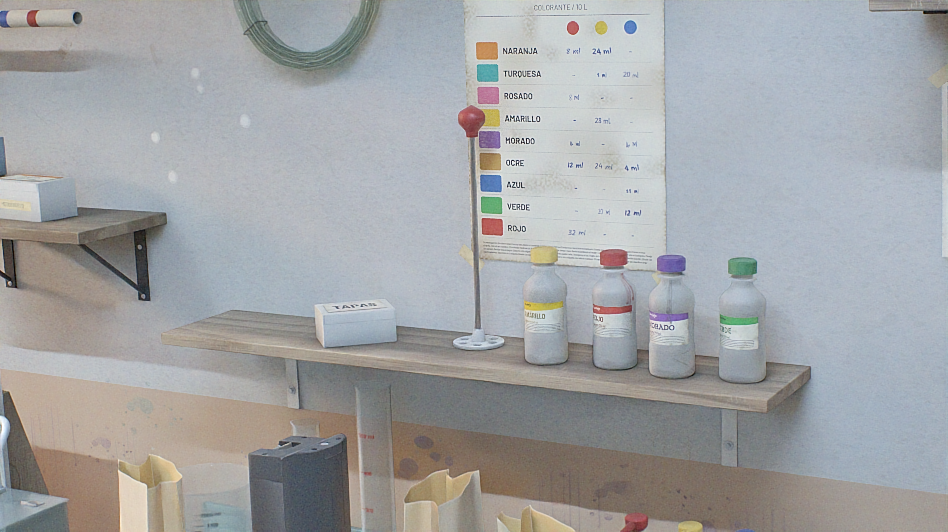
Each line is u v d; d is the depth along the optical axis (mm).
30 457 2577
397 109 2257
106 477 2678
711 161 2035
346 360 2165
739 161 2016
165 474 2160
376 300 2267
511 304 2222
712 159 2034
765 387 1922
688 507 2143
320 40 2300
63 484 2732
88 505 2712
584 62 2096
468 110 2116
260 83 2368
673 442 2136
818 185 1971
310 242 2376
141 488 2059
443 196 2245
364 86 2277
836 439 2020
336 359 2173
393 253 2305
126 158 2526
